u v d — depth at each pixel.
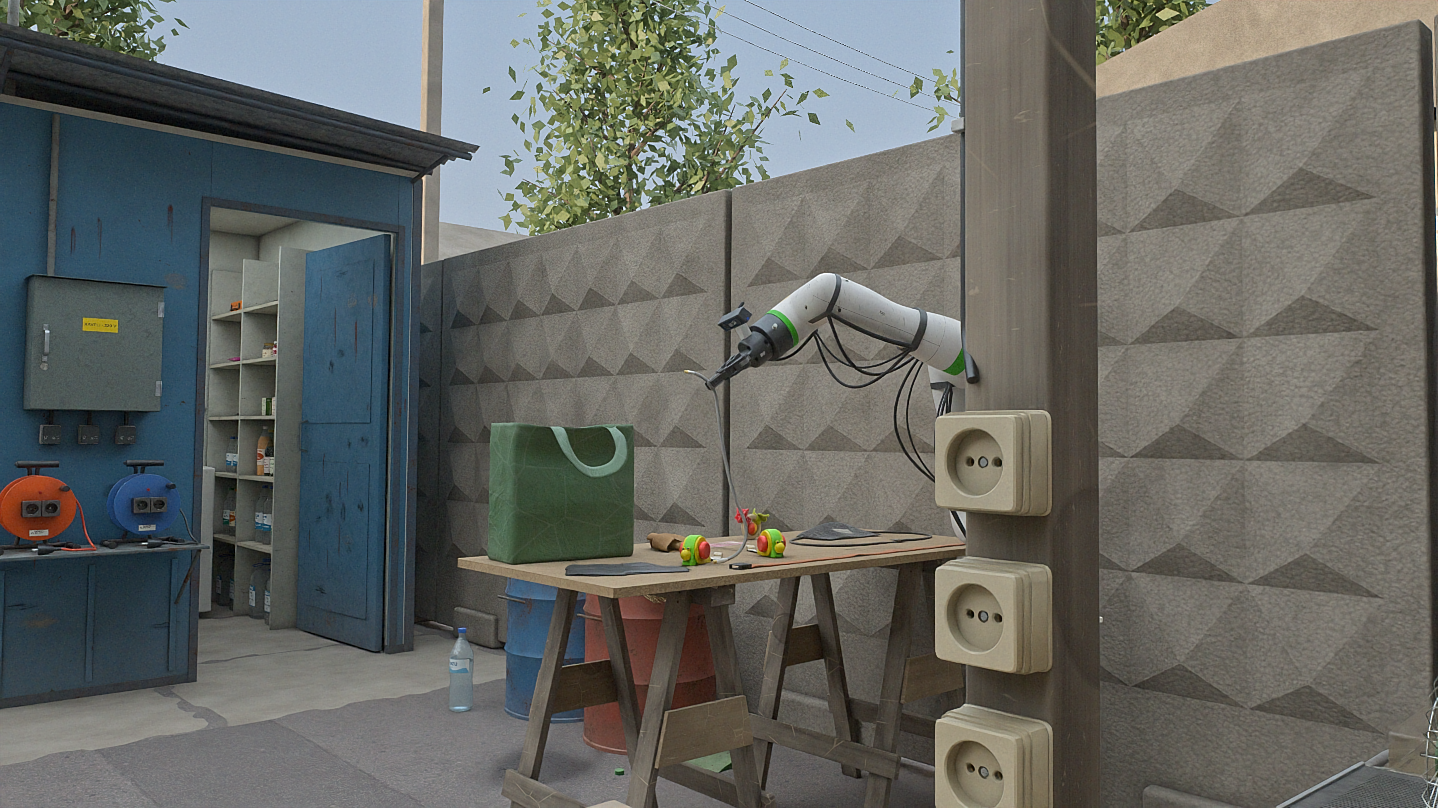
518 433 2.369
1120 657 2.784
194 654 4.392
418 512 5.757
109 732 3.647
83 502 4.138
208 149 4.485
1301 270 2.470
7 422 3.976
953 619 0.625
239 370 6.578
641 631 3.454
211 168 4.492
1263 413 2.534
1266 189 2.544
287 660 4.819
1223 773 2.585
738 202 3.959
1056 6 0.627
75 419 4.127
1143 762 2.734
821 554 2.617
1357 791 1.640
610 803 0.836
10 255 3.995
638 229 4.395
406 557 5.040
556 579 2.161
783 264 3.743
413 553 5.065
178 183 4.401
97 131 4.203
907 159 3.374
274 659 4.838
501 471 2.418
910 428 3.296
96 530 4.166
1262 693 2.516
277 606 5.574
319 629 5.372
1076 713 0.623
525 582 3.882
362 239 5.207
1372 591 2.356
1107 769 2.806
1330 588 2.420
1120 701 2.786
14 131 4.014
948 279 3.235
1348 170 2.415
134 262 4.282
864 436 3.460
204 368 4.446
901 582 2.789
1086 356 0.641
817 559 2.475
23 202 4.028
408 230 5.093
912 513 3.281
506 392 5.133
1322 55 2.476
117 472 4.221
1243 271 2.591
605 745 3.482
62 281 3.976
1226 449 2.598
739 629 3.874
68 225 4.127
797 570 2.356
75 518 4.118
